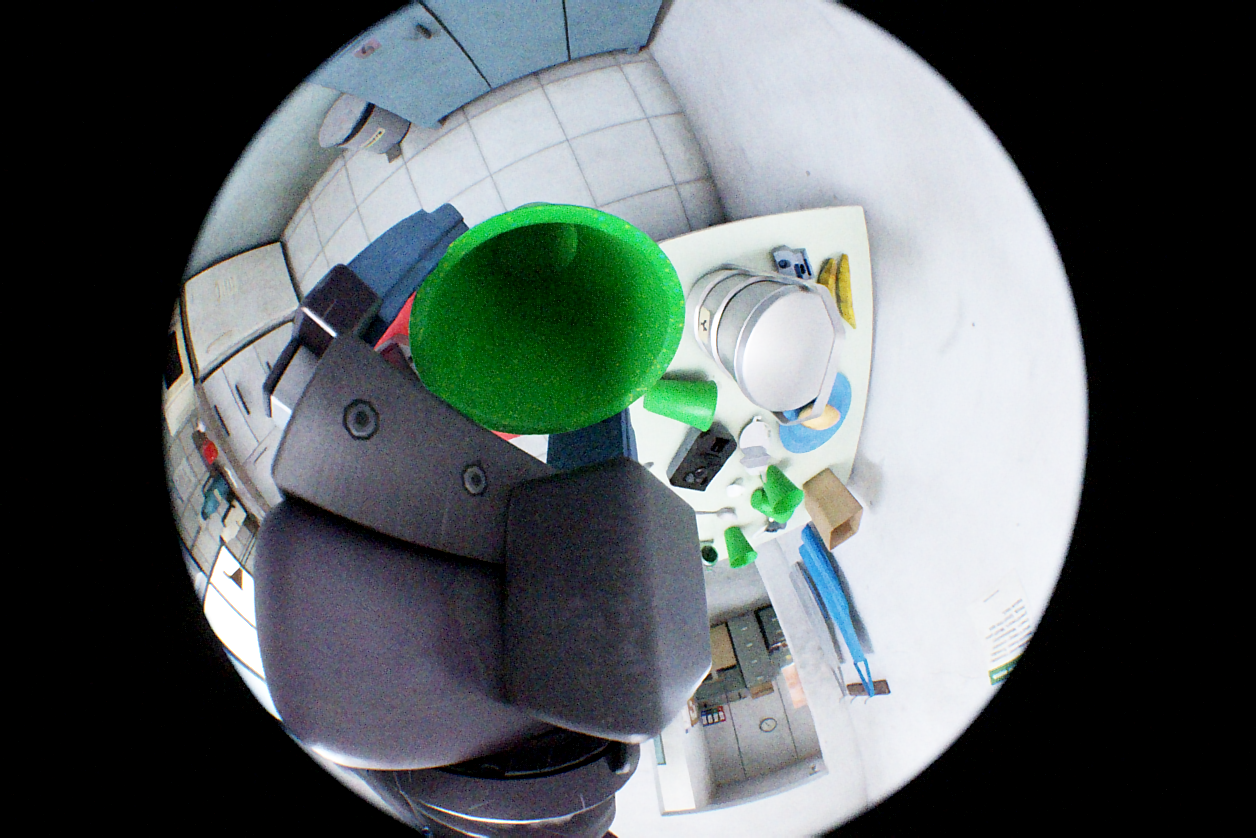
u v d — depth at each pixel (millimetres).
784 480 557
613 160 785
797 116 302
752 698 2791
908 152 139
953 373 269
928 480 380
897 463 495
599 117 671
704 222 946
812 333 234
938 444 341
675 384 431
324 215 582
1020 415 111
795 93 248
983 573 158
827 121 246
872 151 210
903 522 480
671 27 274
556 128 681
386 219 731
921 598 360
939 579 305
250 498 370
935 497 356
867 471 639
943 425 320
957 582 236
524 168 760
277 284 547
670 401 424
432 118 458
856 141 225
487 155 698
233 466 294
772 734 2048
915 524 428
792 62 170
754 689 2739
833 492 600
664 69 522
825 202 422
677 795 986
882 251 343
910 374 394
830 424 501
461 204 791
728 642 3571
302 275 694
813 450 615
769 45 160
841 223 331
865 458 640
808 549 1079
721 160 703
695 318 356
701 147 754
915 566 412
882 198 266
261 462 477
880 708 352
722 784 1447
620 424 112
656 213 918
